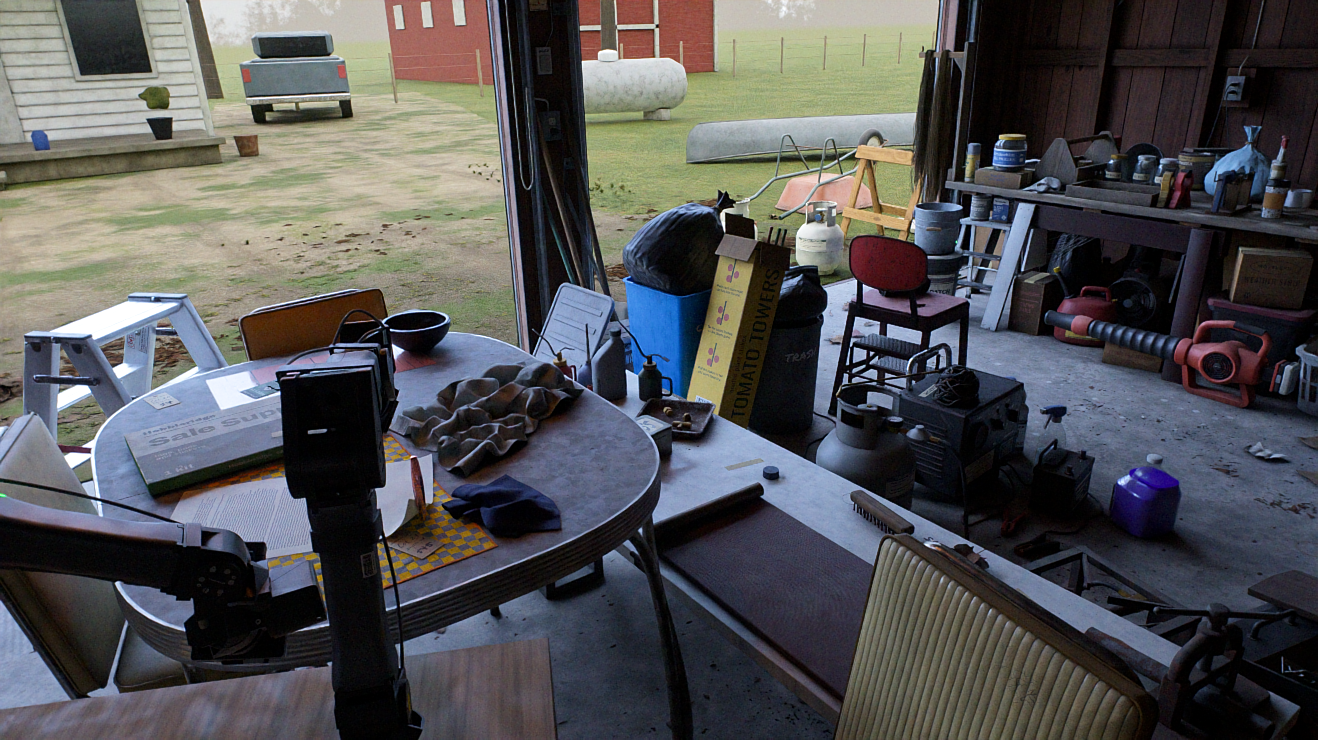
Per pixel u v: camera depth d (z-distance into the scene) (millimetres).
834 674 1478
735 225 3199
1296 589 2100
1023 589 1710
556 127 3742
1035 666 966
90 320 2574
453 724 1009
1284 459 3099
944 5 5233
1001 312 4446
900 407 2868
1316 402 3396
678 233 3208
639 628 2322
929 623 1098
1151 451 3185
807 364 3308
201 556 874
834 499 2058
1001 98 5678
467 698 1048
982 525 2749
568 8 3590
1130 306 4287
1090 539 2657
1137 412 3504
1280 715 1383
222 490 1547
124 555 842
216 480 1587
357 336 1137
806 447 3280
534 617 2379
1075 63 5299
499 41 3550
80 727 1022
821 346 4340
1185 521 2737
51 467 1618
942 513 2824
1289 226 3411
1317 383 3369
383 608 865
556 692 2105
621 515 1439
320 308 2319
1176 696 1319
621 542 1456
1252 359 3431
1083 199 4051
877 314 3350
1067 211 4145
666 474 2199
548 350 3754
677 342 3252
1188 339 3648
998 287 4440
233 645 914
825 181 7326
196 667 1262
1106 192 3968
